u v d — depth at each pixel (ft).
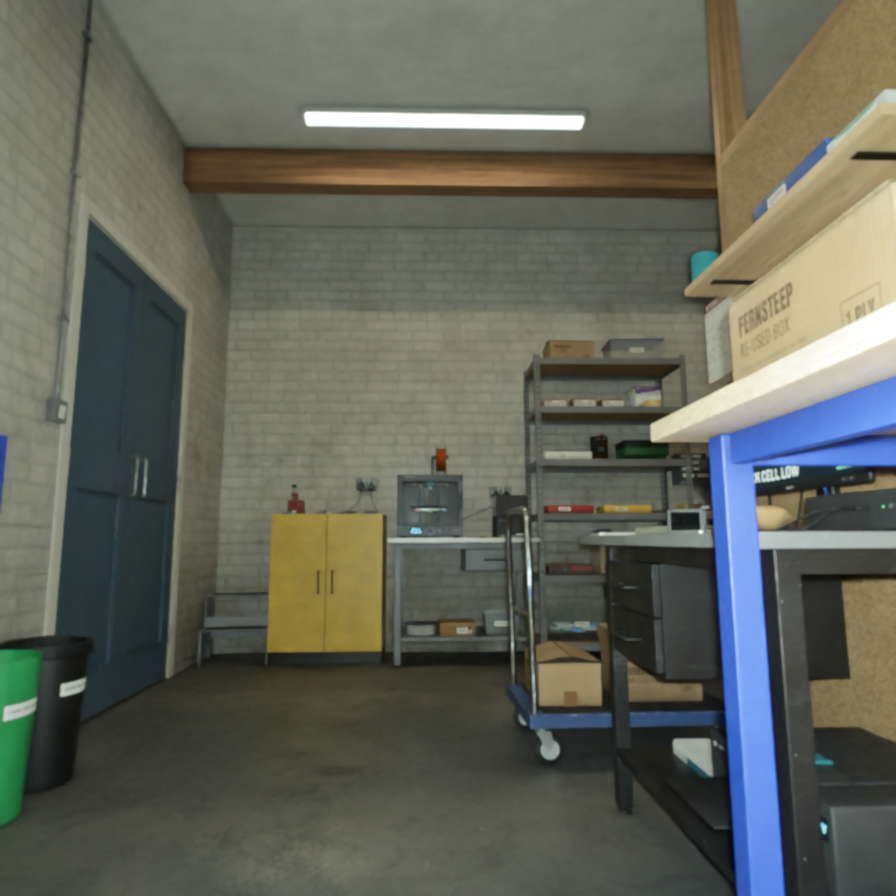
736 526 2.684
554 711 7.080
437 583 14.295
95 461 8.952
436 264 15.373
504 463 14.725
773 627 3.233
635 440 14.043
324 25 9.376
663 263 15.533
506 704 9.571
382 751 7.459
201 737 8.008
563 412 13.431
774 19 9.290
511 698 8.110
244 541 14.309
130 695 10.034
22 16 7.301
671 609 4.907
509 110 11.193
